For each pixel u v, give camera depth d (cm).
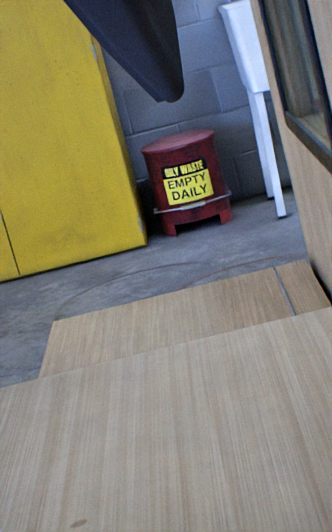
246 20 442.3
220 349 57.6
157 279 422.6
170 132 512.7
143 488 44.3
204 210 476.3
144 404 52.9
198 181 473.2
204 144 473.2
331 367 51.5
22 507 45.4
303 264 245.5
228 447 45.9
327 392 48.8
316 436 44.9
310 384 50.2
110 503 43.7
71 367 217.7
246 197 521.0
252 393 50.9
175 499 42.7
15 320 417.4
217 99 509.6
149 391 54.4
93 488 45.4
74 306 415.5
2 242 474.9
